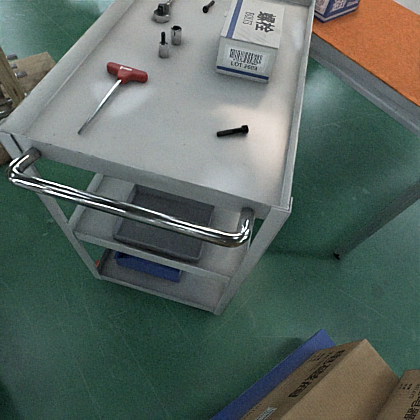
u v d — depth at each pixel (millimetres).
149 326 1142
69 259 1243
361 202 1549
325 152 1708
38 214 1333
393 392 696
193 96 597
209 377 1073
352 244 1253
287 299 1248
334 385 701
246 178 504
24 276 1190
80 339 1095
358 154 1727
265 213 453
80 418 976
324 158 1683
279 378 967
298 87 644
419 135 825
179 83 614
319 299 1261
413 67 873
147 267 1030
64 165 1483
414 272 1371
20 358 1045
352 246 1245
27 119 511
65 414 978
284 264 1328
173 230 405
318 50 949
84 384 1025
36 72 1656
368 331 1213
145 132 535
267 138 557
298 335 1178
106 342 1098
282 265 1324
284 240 1389
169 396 1032
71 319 1126
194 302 1055
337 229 1449
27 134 507
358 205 1537
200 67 649
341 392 695
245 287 1257
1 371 1021
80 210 801
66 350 1072
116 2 688
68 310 1141
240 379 1080
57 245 1269
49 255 1243
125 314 1155
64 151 456
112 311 1156
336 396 690
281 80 654
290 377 934
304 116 1849
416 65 880
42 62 1704
